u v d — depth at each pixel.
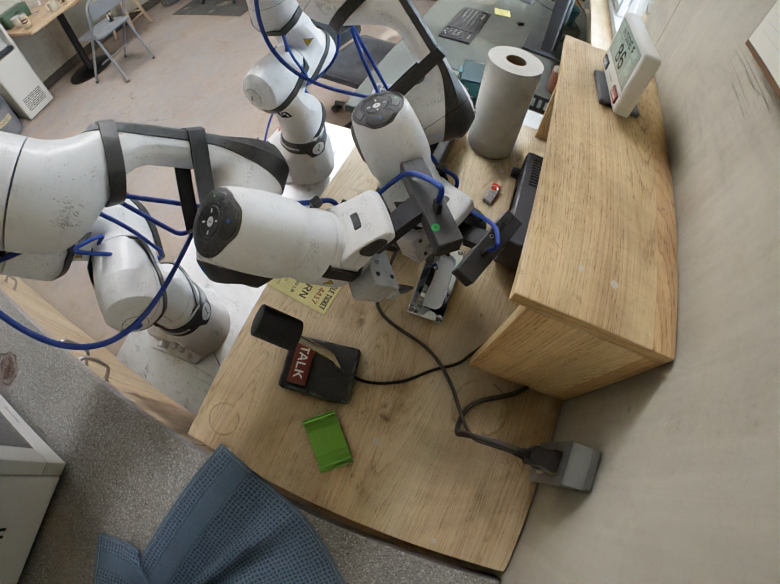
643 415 0.342
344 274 0.415
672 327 0.334
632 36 0.399
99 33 2.014
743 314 0.238
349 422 0.555
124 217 0.485
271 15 0.552
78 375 0.556
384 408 0.566
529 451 0.418
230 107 2.165
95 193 0.269
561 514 0.410
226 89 2.256
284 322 0.395
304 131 0.831
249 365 0.586
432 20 1.377
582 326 0.344
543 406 0.570
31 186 0.215
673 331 0.332
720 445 0.213
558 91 0.491
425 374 0.590
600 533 0.312
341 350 0.580
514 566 0.448
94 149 0.263
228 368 0.582
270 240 0.332
